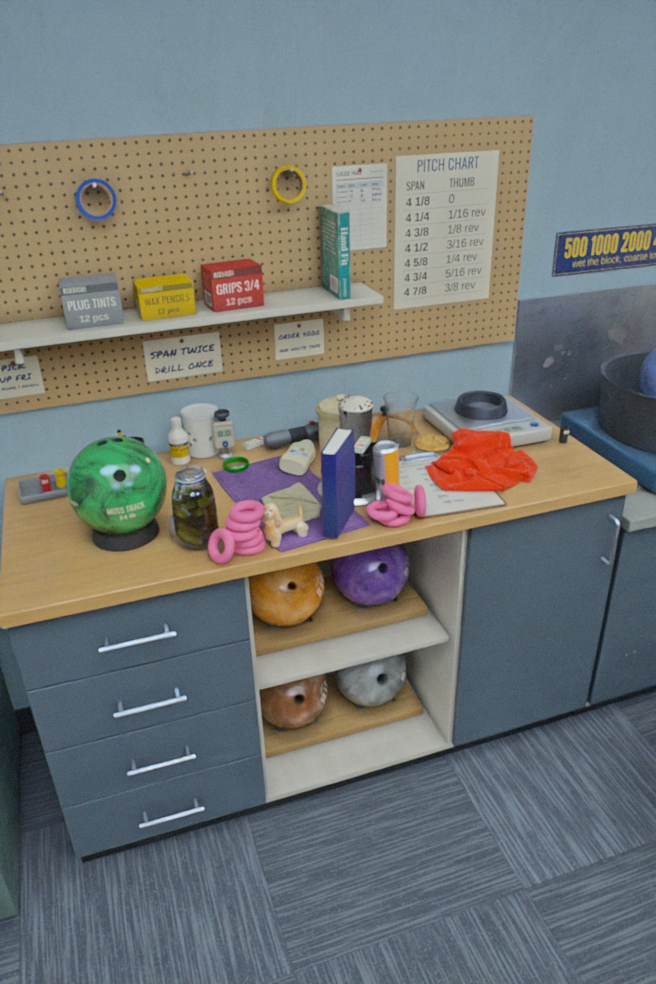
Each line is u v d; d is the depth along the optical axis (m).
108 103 1.701
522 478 1.906
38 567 1.635
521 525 1.866
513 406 2.194
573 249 2.257
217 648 1.734
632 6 1.983
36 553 1.683
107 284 1.738
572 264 2.280
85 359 1.927
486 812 2.112
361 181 1.947
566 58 1.991
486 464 1.958
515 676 2.122
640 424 2.116
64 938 1.828
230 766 1.921
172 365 2.007
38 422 1.980
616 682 2.292
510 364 2.377
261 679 1.907
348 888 1.926
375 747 2.190
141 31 1.657
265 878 1.956
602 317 2.392
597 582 2.054
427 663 2.227
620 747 2.297
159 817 1.922
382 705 2.296
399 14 1.811
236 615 1.708
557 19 1.936
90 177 1.741
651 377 2.154
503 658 2.071
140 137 1.737
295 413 2.211
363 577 2.015
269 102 1.809
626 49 2.032
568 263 2.274
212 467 2.024
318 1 1.743
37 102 1.655
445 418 2.150
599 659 2.214
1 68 1.605
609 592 2.109
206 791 1.934
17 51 1.601
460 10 1.851
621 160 2.179
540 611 2.033
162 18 1.659
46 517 1.819
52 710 1.664
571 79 2.021
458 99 1.950
